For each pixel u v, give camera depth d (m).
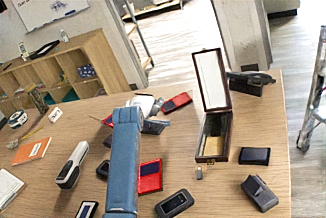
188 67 3.182
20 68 3.107
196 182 0.836
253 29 2.321
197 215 0.740
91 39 2.593
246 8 2.230
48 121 1.574
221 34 2.583
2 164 1.374
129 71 3.037
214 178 0.823
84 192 0.979
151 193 0.866
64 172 1.025
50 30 2.973
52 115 1.535
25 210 1.009
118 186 0.682
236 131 0.949
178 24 4.604
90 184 1.003
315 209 1.334
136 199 0.702
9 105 3.726
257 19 2.250
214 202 0.754
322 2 3.386
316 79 1.420
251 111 1.002
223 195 0.761
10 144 1.527
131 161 0.718
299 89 2.161
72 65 2.877
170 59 3.543
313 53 2.494
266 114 0.958
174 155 0.969
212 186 0.801
